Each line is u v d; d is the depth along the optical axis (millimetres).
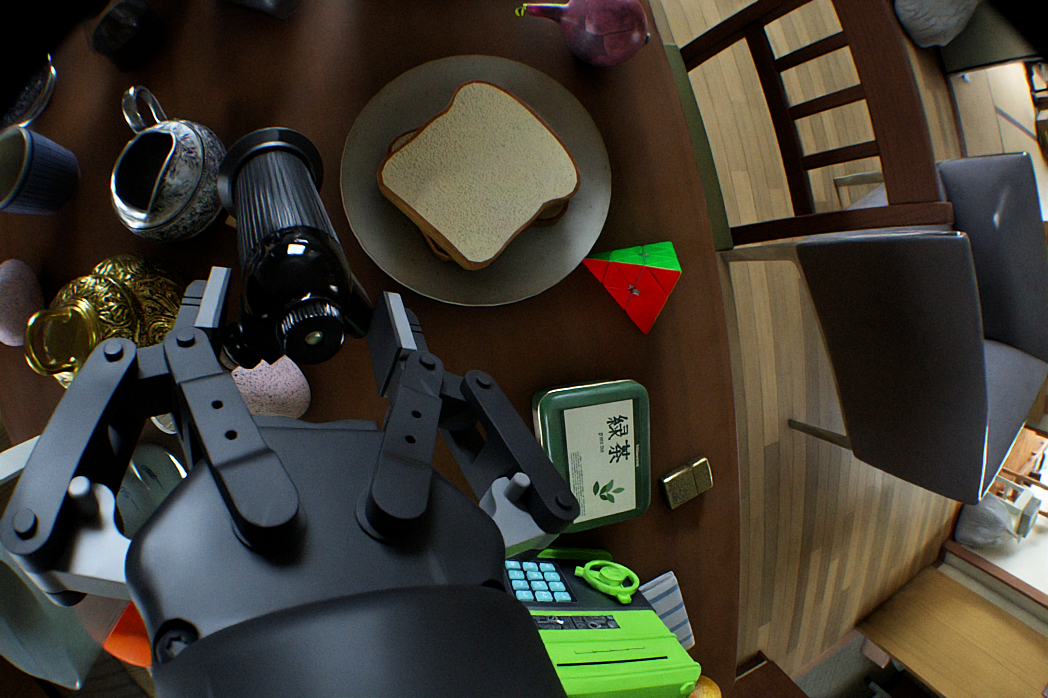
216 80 199
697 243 359
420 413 104
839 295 795
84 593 55
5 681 630
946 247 483
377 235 272
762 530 1500
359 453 94
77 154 172
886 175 365
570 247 313
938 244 494
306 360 122
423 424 102
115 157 190
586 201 305
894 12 904
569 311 350
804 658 1980
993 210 622
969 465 687
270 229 115
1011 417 713
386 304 138
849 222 447
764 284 1170
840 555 1746
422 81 238
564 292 344
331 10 205
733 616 544
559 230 312
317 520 78
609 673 249
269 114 227
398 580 79
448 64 235
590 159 292
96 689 941
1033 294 646
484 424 128
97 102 161
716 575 504
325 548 75
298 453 84
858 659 2289
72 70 133
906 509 1853
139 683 999
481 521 100
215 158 192
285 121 234
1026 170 487
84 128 165
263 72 211
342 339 124
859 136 1083
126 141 189
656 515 444
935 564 2213
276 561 68
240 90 211
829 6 862
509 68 248
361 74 237
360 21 217
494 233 270
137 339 201
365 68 236
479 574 90
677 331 383
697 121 560
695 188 341
